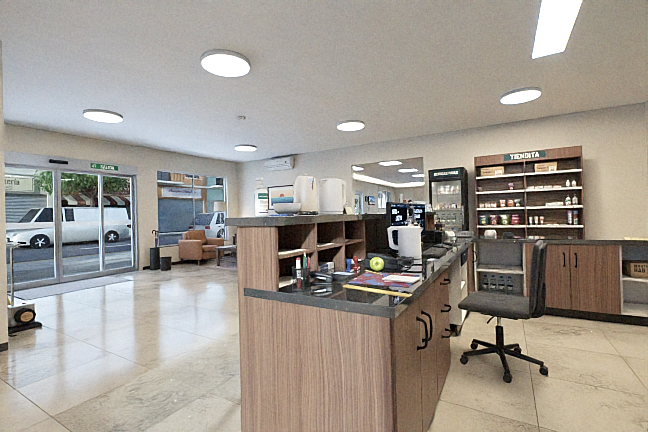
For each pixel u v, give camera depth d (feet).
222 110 15.426
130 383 6.943
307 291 4.275
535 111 16.897
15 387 6.902
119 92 12.919
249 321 4.569
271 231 4.342
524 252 10.901
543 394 6.122
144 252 22.632
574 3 7.940
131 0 7.516
